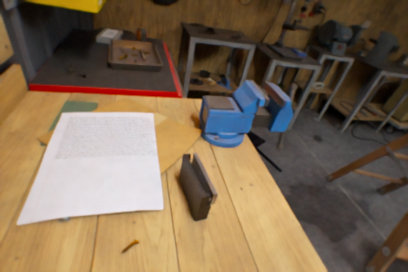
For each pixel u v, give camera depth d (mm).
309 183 1977
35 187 469
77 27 1503
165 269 394
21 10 775
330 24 2309
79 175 501
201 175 489
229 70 2553
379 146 2746
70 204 442
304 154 2314
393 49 2356
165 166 579
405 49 2962
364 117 2816
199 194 439
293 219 531
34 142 571
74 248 393
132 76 975
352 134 2813
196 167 513
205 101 678
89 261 381
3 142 552
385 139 2896
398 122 2947
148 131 682
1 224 402
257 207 540
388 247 1317
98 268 376
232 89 2285
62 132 606
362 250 1534
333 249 1500
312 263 452
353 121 3184
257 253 448
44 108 688
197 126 764
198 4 2072
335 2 2351
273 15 2291
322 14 2401
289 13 2104
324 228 1623
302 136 2590
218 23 2220
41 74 847
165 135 688
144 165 563
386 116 2912
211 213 503
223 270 411
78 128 630
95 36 1305
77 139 596
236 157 673
